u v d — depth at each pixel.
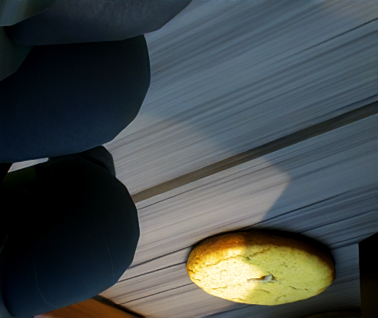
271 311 0.477
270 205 0.375
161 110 0.318
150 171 0.356
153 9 0.066
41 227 0.092
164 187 0.371
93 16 0.065
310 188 0.361
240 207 0.378
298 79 0.298
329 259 0.404
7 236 0.090
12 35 0.066
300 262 0.396
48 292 0.094
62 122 0.081
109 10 0.065
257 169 0.350
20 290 0.092
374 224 0.385
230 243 0.392
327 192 0.363
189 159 0.346
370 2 0.264
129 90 0.083
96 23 0.066
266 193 0.366
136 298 0.471
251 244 0.390
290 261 0.395
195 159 0.346
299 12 0.269
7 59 0.068
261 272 0.405
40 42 0.067
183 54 0.290
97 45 0.080
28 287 0.092
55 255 0.092
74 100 0.080
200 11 0.271
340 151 0.336
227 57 0.290
